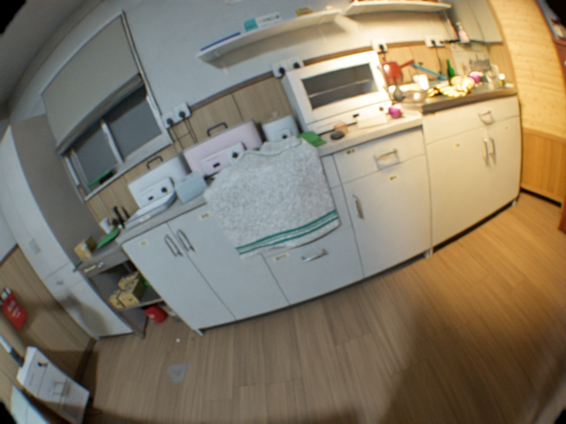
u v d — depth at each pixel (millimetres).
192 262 1019
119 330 1390
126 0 746
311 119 974
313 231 952
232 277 1075
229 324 1312
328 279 1136
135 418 783
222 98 1198
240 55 1094
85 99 1003
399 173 915
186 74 1103
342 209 966
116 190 1357
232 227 935
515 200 1138
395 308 1018
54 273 1100
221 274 1062
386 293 1119
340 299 1212
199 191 902
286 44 1086
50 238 975
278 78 1177
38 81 801
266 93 1213
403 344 838
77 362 1134
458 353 665
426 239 1097
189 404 870
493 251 963
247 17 980
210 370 1051
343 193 934
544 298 545
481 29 940
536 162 881
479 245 1053
